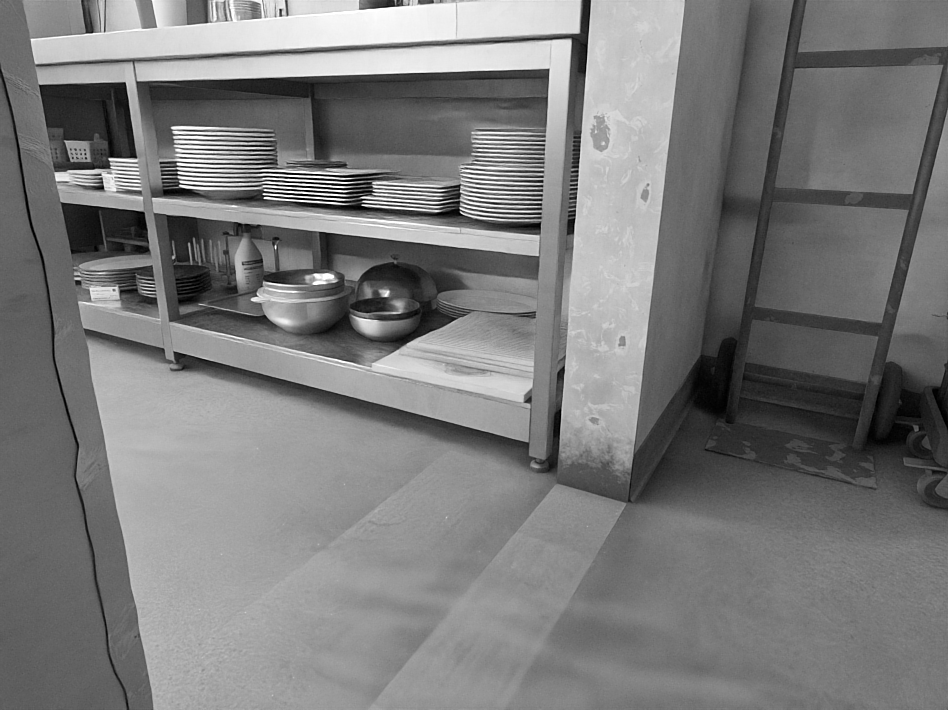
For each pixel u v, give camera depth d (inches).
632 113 41.47
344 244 93.15
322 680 32.74
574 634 36.22
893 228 60.43
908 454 58.68
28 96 8.47
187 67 60.45
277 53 54.94
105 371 74.02
